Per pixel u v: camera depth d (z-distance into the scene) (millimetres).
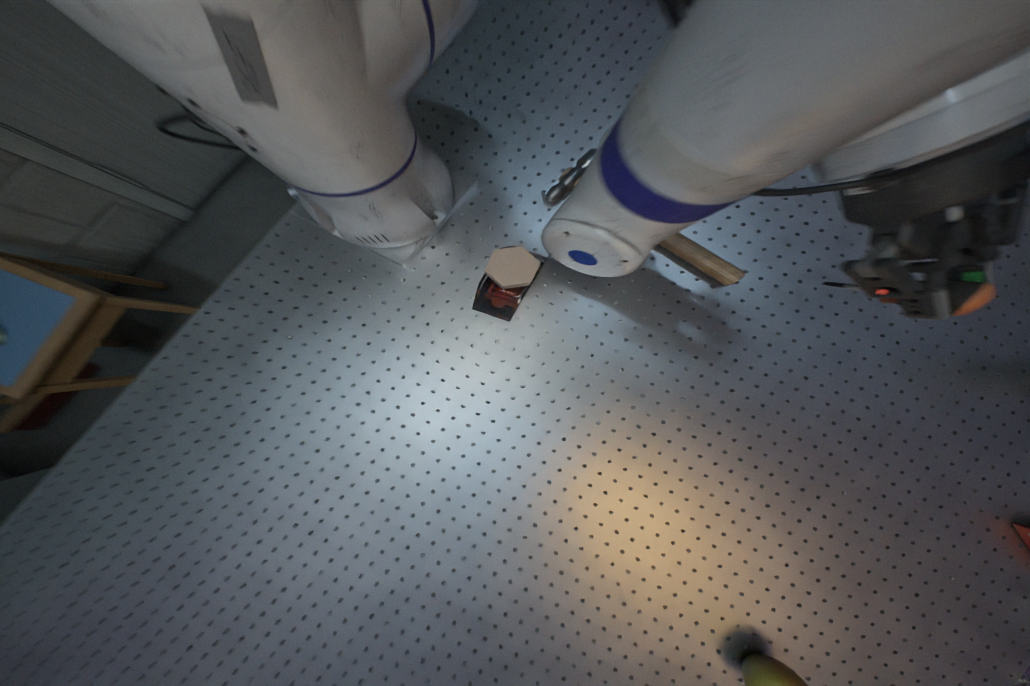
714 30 95
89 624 389
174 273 1202
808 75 87
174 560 393
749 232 414
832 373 405
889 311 409
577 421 401
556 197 400
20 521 395
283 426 401
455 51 427
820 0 74
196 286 1199
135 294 1197
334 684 385
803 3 76
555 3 430
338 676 386
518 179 418
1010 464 399
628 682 386
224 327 408
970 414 402
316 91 185
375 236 362
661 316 408
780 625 389
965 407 402
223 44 147
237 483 398
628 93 424
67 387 806
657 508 396
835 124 100
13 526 395
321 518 395
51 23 702
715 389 404
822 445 400
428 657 387
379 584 391
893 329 408
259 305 409
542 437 400
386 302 409
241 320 408
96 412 1175
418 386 404
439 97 423
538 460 399
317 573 392
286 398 403
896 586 391
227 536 394
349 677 386
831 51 81
